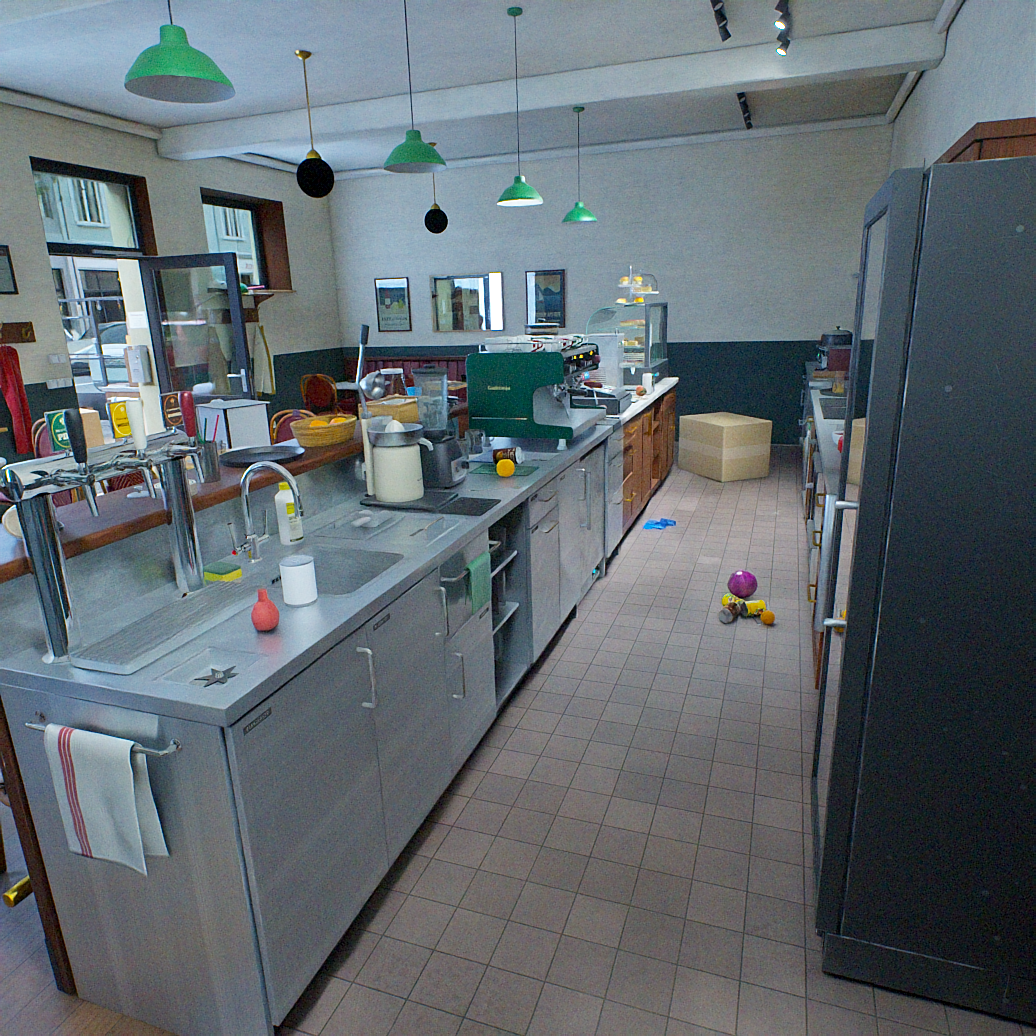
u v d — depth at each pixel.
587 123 7.026
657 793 2.500
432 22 4.395
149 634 1.622
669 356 8.367
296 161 8.347
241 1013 1.609
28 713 1.566
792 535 5.123
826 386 6.082
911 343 1.365
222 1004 1.623
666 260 8.094
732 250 7.845
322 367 9.354
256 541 2.139
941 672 1.510
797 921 1.971
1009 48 3.154
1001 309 1.304
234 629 1.700
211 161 7.362
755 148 7.511
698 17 4.458
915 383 1.381
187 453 1.746
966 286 1.312
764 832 2.301
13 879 2.213
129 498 2.019
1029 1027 1.668
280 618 1.753
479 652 2.559
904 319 1.360
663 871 2.158
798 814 2.376
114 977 1.739
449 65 5.192
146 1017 1.741
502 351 3.690
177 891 1.564
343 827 1.792
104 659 1.516
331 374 9.549
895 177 1.304
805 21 4.584
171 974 1.657
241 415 6.004
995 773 1.530
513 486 2.941
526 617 3.103
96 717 1.493
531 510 2.993
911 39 4.675
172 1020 1.707
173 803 1.487
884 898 1.692
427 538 2.342
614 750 2.746
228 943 1.555
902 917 1.690
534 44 4.828
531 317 8.763
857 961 1.761
